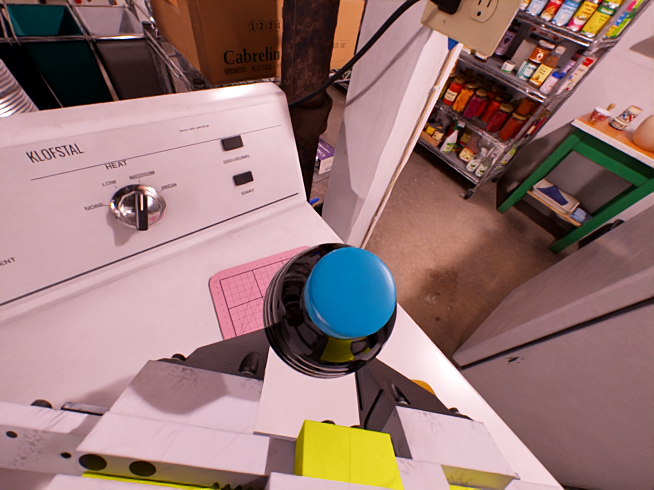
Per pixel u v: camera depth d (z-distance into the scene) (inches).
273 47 25.94
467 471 3.63
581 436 34.30
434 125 87.61
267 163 17.37
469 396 14.10
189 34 23.84
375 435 3.17
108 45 43.67
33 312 12.85
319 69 22.57
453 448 3.82
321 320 2.53
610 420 30.58
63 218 12.24
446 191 85.44
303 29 20.08
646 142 54.42
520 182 88.58
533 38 63.33
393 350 14.89
